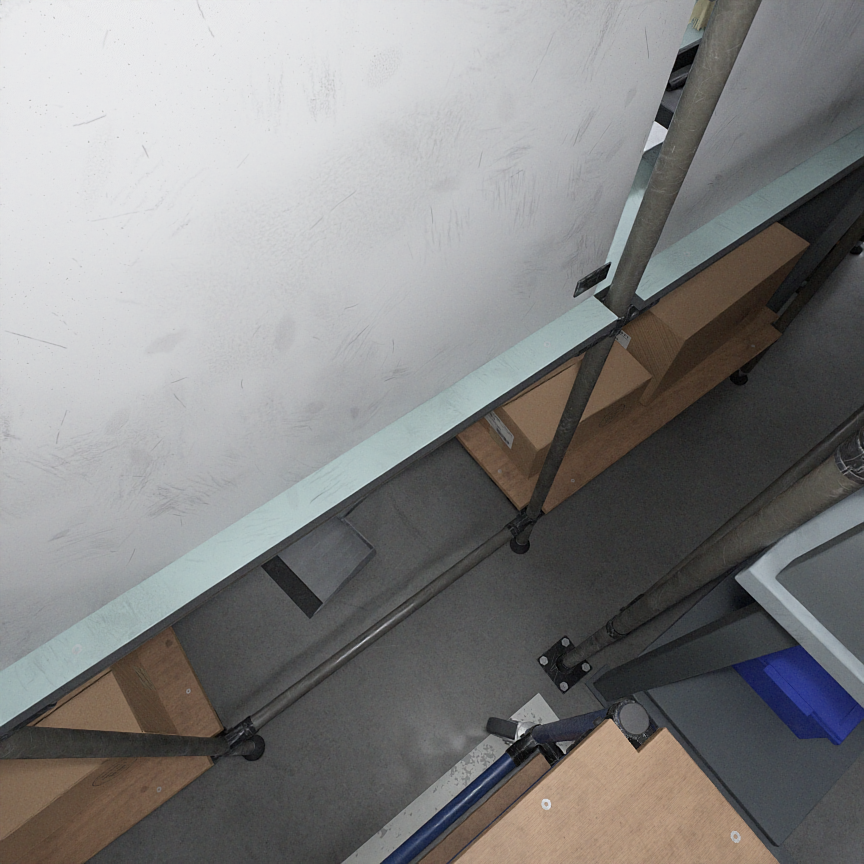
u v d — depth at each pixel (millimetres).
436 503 1508
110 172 249
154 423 376
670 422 1617
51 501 370
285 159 296
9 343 277
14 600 420
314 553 1443
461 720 1270
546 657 1325
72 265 269
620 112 441
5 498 345
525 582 1410
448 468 1555
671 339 1170
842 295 1828
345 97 292
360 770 1226
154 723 977
